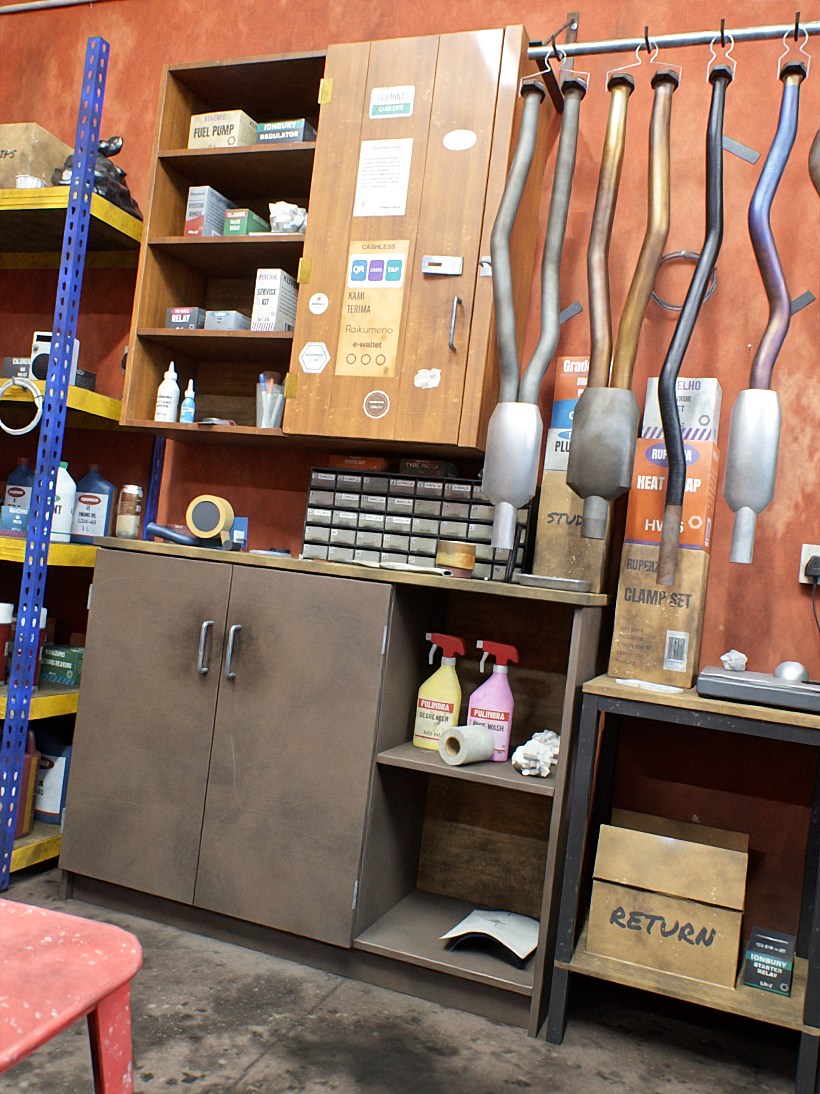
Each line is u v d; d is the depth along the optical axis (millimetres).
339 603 2081
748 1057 1920
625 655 2083
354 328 2217
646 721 2241
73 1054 1650
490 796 2355
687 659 2035
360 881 2046
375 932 2094
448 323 2135
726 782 2170
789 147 1858
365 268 2216
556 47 2090
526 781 1949
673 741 2216
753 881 2138
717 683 1859
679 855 1915
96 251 2856
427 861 2403
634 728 2249
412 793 2305
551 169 2402
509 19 2465
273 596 2140
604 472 1923
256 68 2412
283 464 2624
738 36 1955
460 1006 1983
